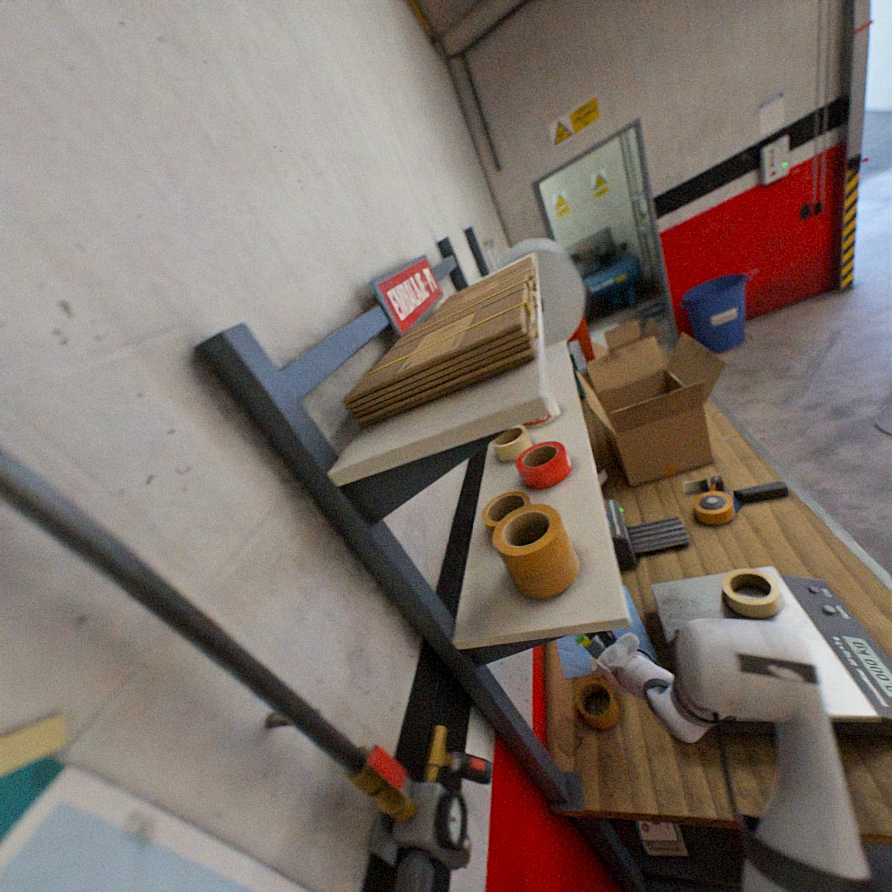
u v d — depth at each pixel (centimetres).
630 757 90.3
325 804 40.1
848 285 375.2
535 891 73.7
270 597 40.9
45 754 24.5
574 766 93.5
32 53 36.6
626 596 122.6
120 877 26.0
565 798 87.9
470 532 94.7
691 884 130.9
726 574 104.1
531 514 64.3
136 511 32.2
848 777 75.4
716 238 378.5
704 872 118.1
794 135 336.2
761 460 142.5
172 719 30.6
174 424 37.1
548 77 338.5
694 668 40.8
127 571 26.4
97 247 35.9
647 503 150.1
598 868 108.0
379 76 137.9
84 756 26.1
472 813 62.5
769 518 122.8
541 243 165.4
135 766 28.1
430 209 150.7
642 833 120.7
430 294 104.1
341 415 61.3
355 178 93.3
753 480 136.9
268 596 40.7
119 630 29.2
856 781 74.7
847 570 102.2
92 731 26.7
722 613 96.7
